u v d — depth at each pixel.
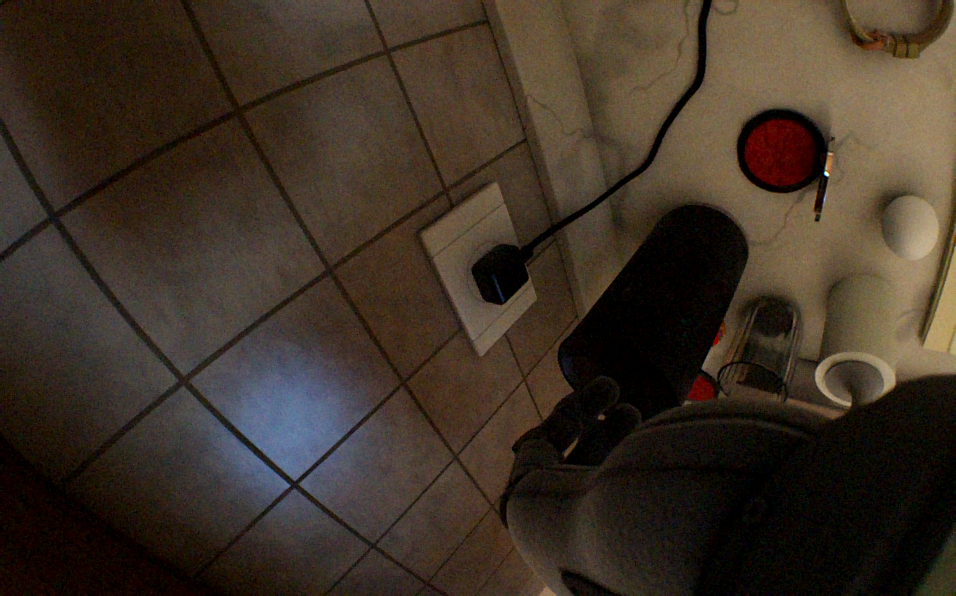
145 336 0.163
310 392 0.233
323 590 0.256
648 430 0.063
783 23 0.217
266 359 0.210
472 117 0.287
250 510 0.212
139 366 0.162
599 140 0.386
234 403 0.200
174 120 0.157
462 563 0.372
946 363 0.248
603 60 0.329
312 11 0.191
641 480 0.056
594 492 0.067
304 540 0.241
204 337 0.184
